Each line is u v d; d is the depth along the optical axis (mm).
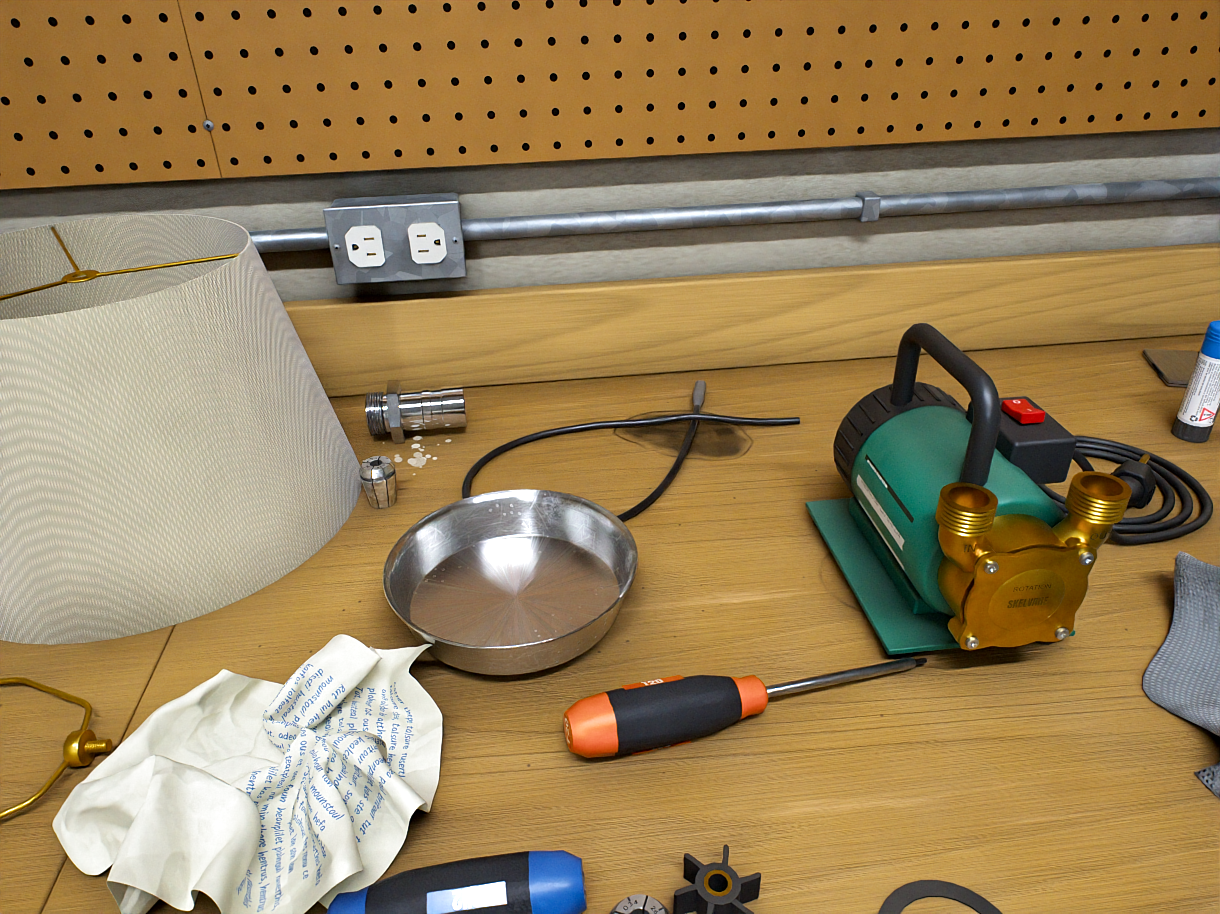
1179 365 790
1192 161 794
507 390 796
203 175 680
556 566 551
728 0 659
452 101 673
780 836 395
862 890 372
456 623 507
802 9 668
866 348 827
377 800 387
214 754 440
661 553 579
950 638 485
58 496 489
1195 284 833
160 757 380
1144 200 789
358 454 702
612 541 545
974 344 839
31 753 447
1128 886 370
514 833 400
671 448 696
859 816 403
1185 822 396
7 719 468
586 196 748
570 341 789
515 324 775
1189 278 829
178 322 498
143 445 497
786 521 607
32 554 498
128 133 659
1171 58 719
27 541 496
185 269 664
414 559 537
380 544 596
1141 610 519
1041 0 684
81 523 496
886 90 706
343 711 455
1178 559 515
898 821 400
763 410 750
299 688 439
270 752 435
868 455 527
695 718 427
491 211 745
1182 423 685
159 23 624
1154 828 393
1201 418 674
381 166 691
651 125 699
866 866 381
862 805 408
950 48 695
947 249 811
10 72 629
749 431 719
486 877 350
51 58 628
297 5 628
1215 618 496
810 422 729
